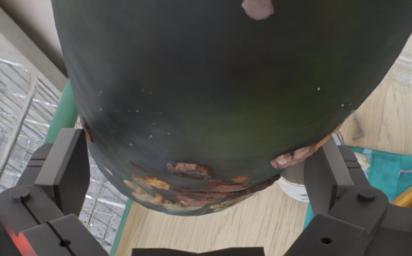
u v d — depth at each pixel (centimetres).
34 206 13.1
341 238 11.9
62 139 16.3
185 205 20.3
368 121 55.1
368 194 14.1
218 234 53.4
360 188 14.4
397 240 14.1
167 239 54.0
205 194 17.7
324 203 15.8
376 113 55.3
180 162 14.2
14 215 12.8
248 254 12.3
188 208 21.2
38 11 102.7
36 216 12.8
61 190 14.5
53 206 13.2
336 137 47.4
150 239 54.3
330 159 16.2
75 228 11.7
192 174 14.8
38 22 107.0
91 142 18.6
